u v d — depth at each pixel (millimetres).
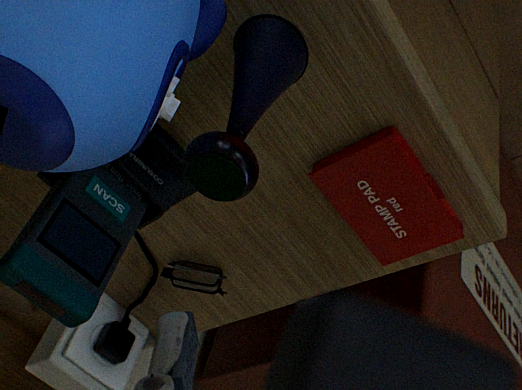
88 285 482
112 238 512
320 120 511
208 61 491
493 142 619
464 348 67
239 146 370
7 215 684
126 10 319
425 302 878
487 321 1064
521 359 1166
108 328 711
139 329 782
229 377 1050
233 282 692
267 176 567
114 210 519
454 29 604
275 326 1052
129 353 749
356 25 446
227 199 392
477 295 1054
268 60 436
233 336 1109
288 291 685
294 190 573
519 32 1311
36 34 296
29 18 295
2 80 296
